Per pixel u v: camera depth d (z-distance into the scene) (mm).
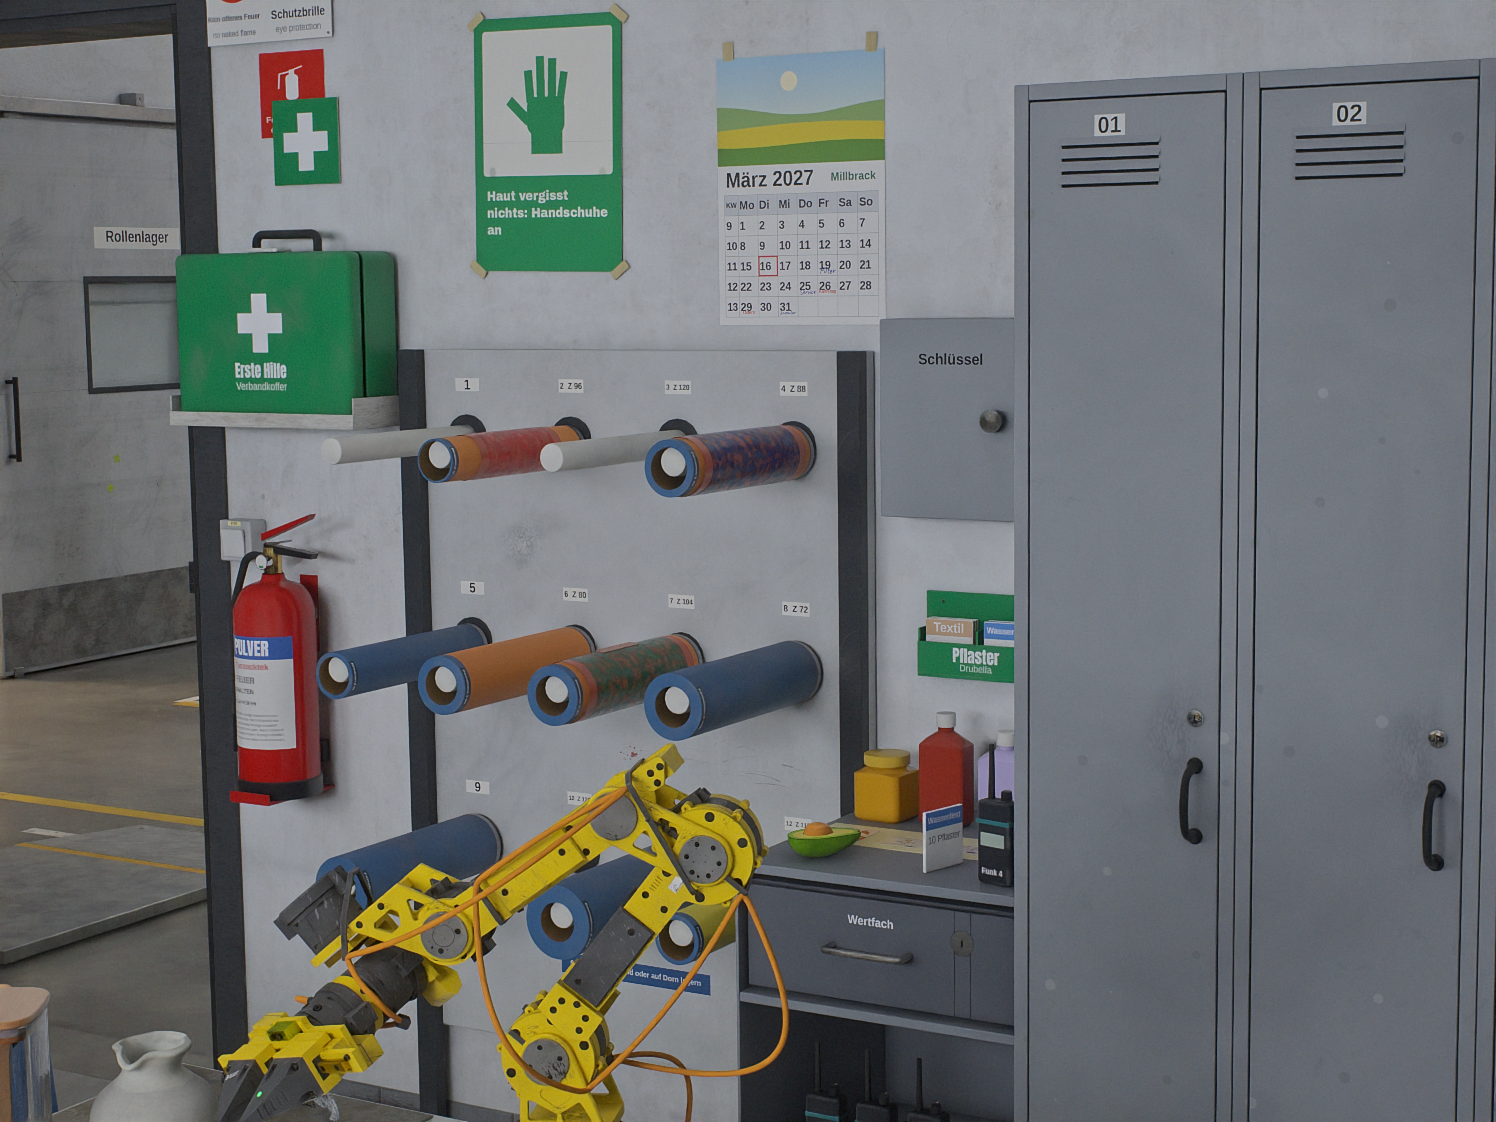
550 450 3583
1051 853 3110
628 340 3954
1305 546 2895
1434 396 2798
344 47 4188
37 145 9712
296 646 4232
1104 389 3004
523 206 4027
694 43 3831
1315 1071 2960
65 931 5702
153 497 10370
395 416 4170
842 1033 3709
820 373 3747
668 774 2018
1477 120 2741
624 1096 4123
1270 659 2933
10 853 6500
